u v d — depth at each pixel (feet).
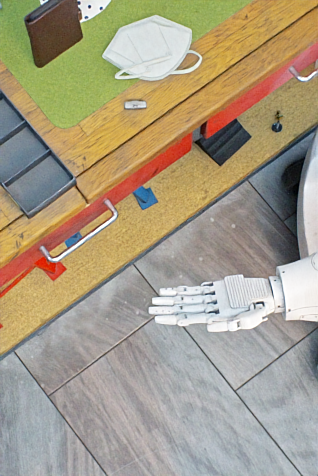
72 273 8.351
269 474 8.637
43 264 8.183
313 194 8.140
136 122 6.440
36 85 6.495
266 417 8.757
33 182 6.334
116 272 8.427
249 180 9.291
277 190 9.265
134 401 8.796
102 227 6.696
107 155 6.396
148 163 6.697
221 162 8.561
